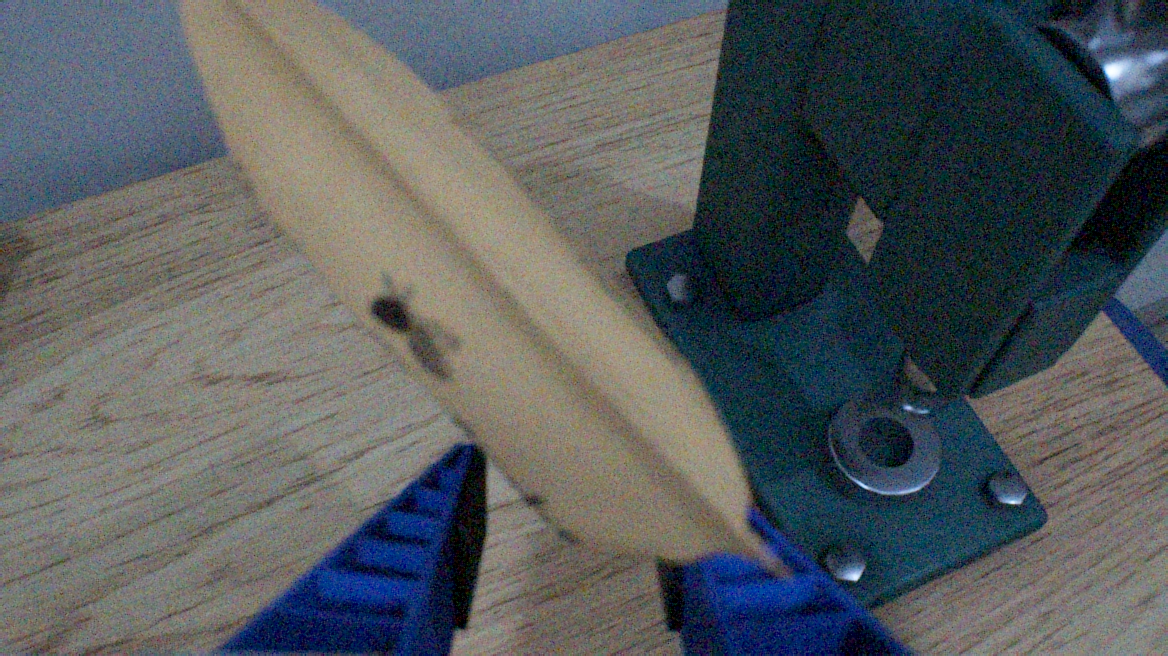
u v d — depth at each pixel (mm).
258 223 422
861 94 246
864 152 253
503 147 446
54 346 387
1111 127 176
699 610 118
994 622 331
